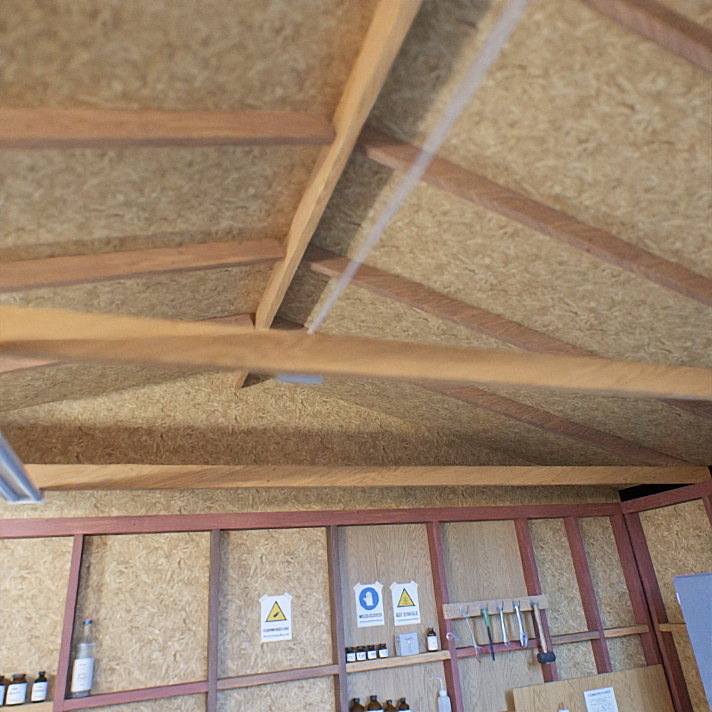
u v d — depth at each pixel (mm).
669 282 1856
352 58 1456
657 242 1833
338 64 1458
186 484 2175
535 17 1305
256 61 1362
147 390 2987
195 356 1117
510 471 2727
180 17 1193
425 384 2809
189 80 1345
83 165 1473
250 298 2502
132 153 1493
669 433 2971
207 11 1202
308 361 1202
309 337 1228
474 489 3439
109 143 1322
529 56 1385
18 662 2334
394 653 2876
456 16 1335
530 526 3470
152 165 1558
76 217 1643
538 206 1761
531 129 1559
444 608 2953
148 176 1591
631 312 2165
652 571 3491
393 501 3219
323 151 1711
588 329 2310
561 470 2838
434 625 3008
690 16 1244
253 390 3199
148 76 1297
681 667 3283
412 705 2803
